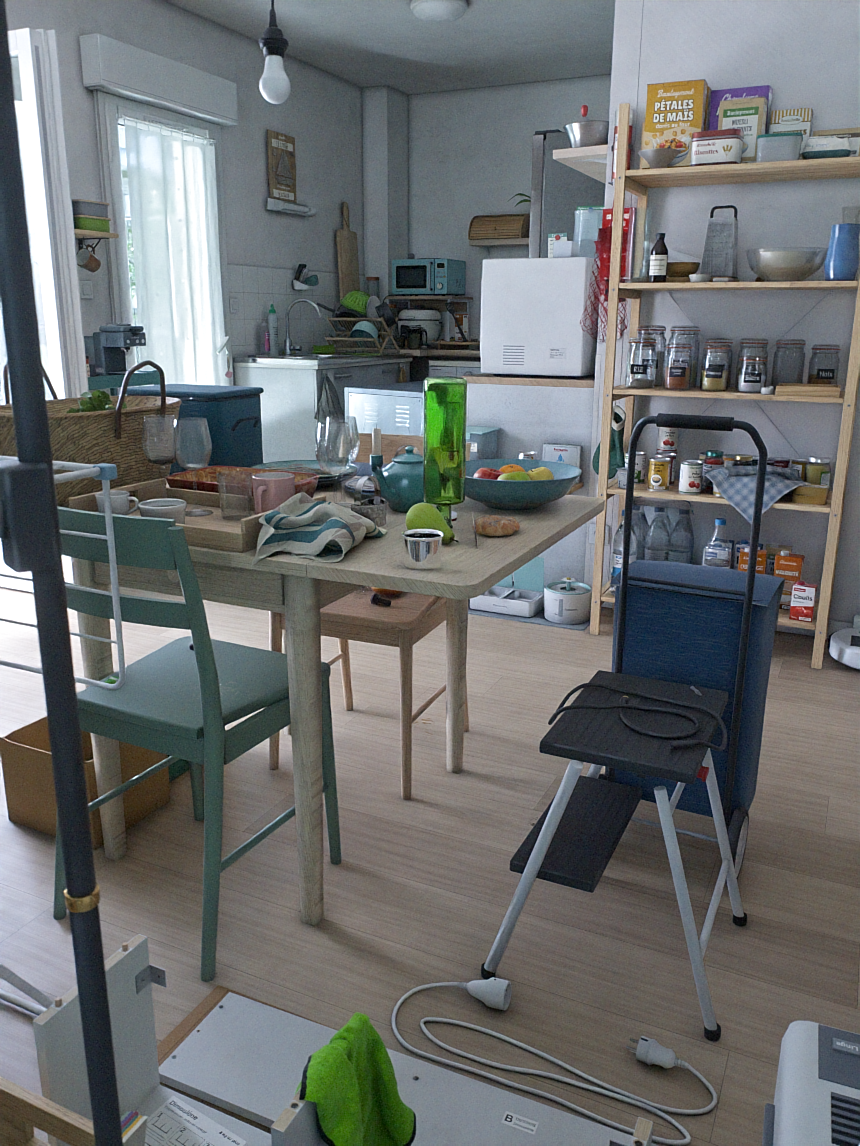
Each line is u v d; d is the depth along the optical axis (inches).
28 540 23.20
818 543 132.24
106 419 74.54
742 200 125.94
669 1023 60.94
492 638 133.43
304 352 242.08
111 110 172.70
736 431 133.42
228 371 209.79
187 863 78.34
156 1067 54.37
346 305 241.37
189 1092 54.97
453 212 262.98
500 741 101.16
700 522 138.73
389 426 195.75
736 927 70.57
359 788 90.93
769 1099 55.06
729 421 67.19
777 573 127.41
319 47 214.27
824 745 100.70
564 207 177.16
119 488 74.27
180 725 63.02
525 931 69.96
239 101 207.28
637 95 128.51
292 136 226.63
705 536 138.91
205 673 60.51
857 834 83.38
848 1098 31.39
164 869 77.48
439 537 59.11
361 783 91.90
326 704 73.83
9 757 82.46
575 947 68.22
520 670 121.46
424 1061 57.71
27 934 69.27
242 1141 51.10
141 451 79.00
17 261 21.91
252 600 65.69
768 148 111.71
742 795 76.48
